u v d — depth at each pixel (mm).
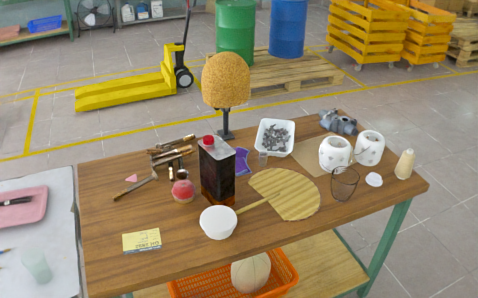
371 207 1053
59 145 2569
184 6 5620
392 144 2643
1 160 2402
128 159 1230
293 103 3135
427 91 3467
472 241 1840
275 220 1009
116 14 5256
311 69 3454
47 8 4781
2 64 4011
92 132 2717
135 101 3135
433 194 2177
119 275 844
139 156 1245
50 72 3728
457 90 3541
